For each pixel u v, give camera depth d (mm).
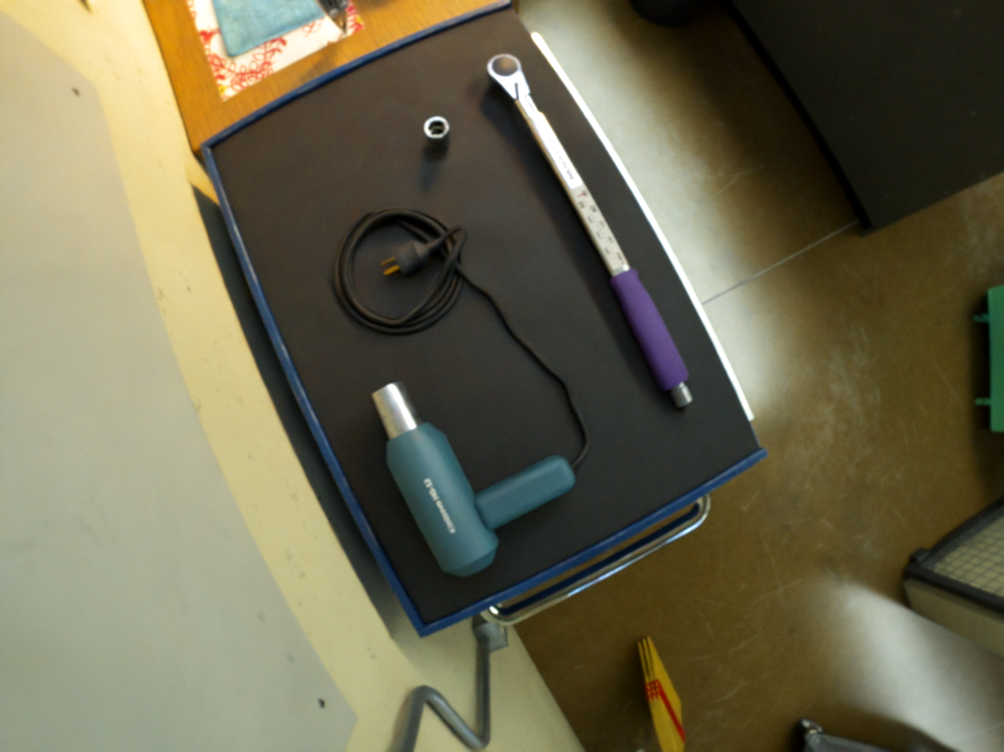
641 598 1499
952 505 1514
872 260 1561
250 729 251
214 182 595
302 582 461
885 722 1469
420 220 587
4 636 154
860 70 1206
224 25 672
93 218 332
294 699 311
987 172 1025
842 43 1213
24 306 232
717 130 1582
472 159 604
